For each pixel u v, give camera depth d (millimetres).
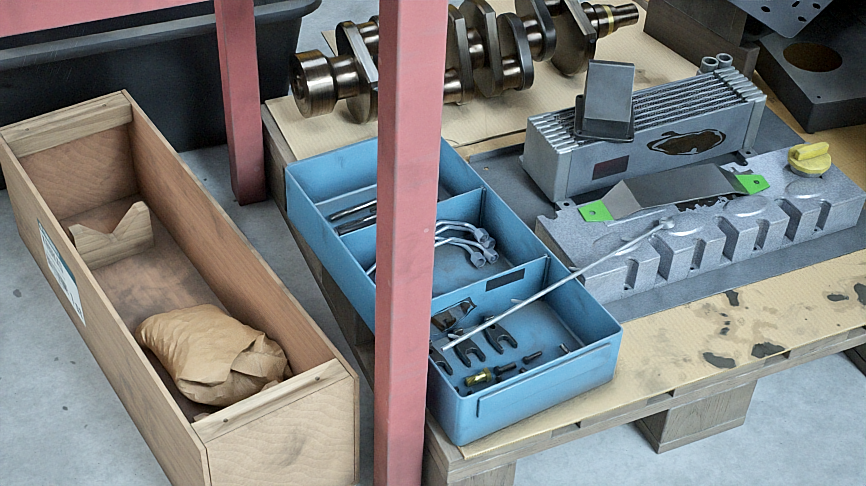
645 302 1640
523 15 2016
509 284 1573
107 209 1963
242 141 1906
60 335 1756
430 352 1547
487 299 1568
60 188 1901
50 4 893
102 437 1616
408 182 1173
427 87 1104
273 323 1623
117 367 1590
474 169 1851
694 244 1661
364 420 1656
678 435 1617
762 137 1944
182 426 1370
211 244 1741
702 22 2045
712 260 1678
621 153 1776
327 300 1818
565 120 1785
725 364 1560
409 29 1052
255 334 1644
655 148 1803
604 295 1621
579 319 1561
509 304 1601
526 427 1467
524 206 1787
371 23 1898
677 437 1620
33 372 1700
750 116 1854
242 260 1641
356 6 2499
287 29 1969
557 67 2071
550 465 1609
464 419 1405
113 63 1882
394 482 1500
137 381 1505
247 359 1604
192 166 2070
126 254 1872
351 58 1868
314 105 1835
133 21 2126
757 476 1608
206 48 1932
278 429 1401
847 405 1711
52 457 1588
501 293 1576
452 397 1395
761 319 1626
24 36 2063
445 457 1437
